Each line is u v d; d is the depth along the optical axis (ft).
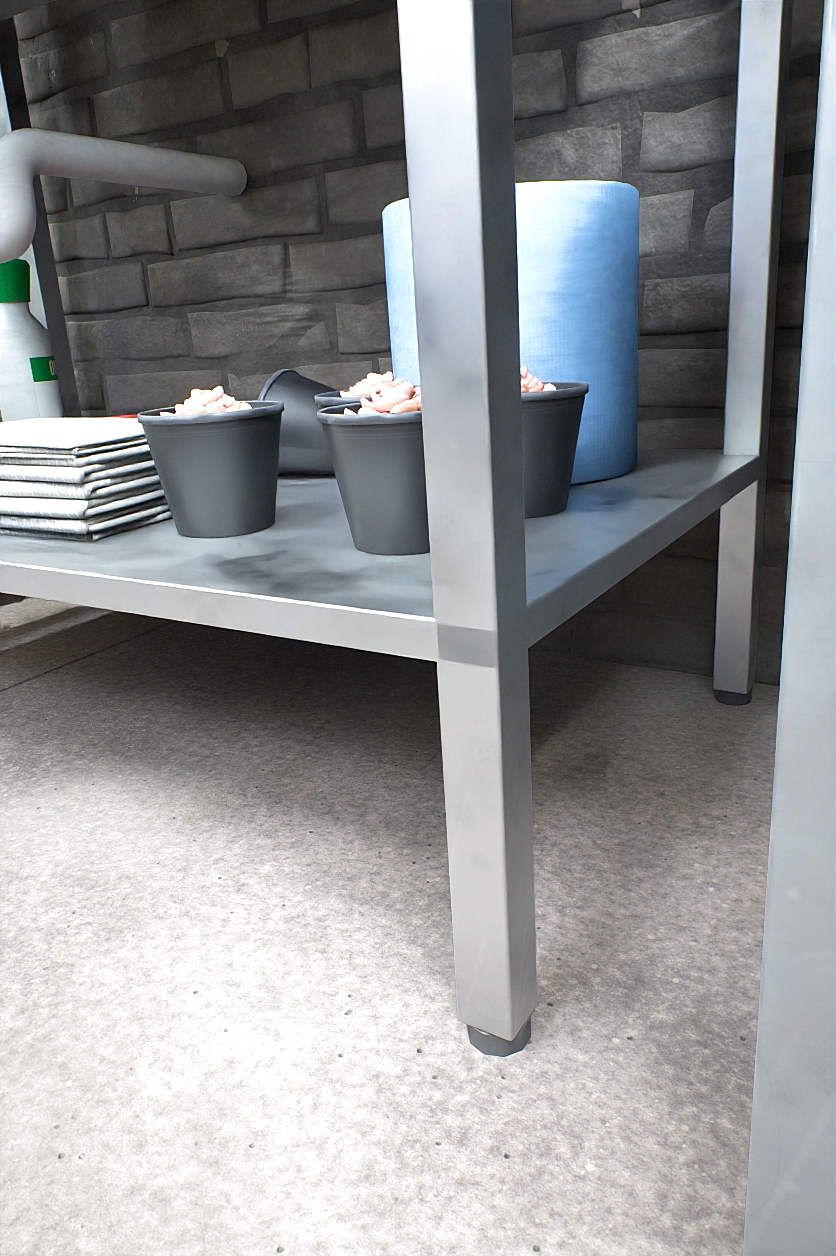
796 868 0.744
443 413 1.149
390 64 2.818
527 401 1.711
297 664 3.202
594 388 2.084
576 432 1.816
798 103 2.278
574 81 2.556
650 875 1.875
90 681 3.174
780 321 2.450
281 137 3.097
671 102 2.438
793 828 0.735
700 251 2.509
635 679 2.875
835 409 0.629
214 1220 1.204
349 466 1.563
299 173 3.116
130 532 1.958
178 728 2.740
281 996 1.603
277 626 1.416
